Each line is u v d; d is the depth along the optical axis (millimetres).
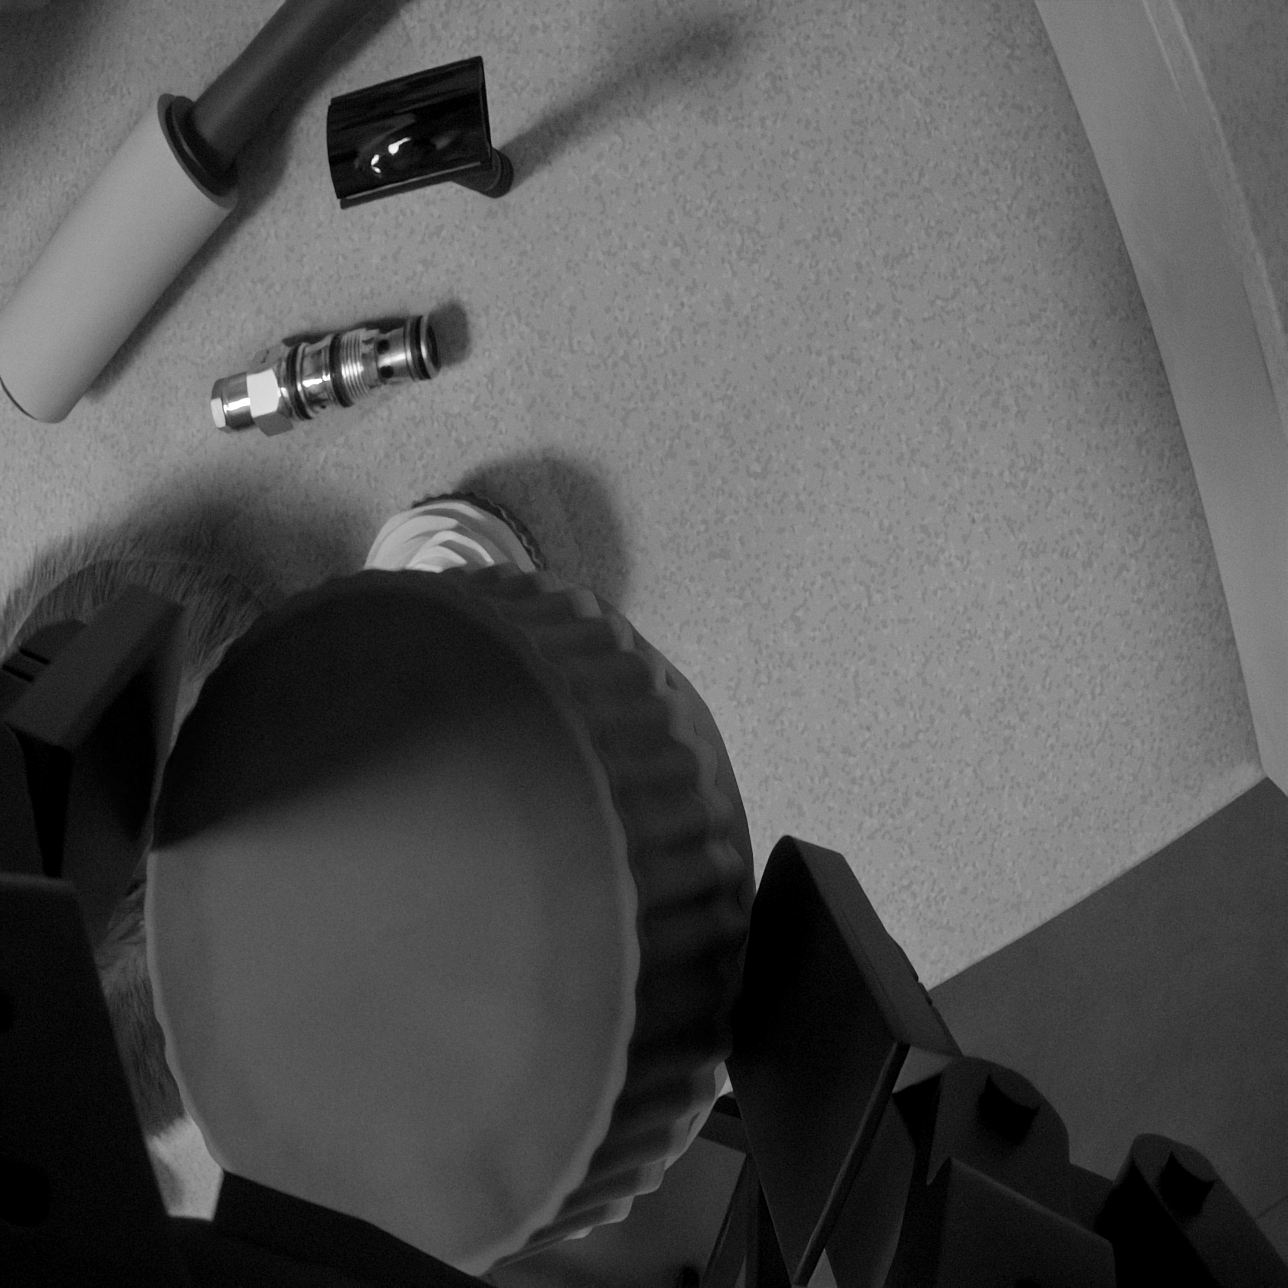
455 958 94
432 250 359
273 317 370
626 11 335
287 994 98
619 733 100
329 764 100
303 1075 97
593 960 91
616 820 92
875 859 377
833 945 99
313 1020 97
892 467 351
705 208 344
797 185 339
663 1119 102
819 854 114
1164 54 235
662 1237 1346
